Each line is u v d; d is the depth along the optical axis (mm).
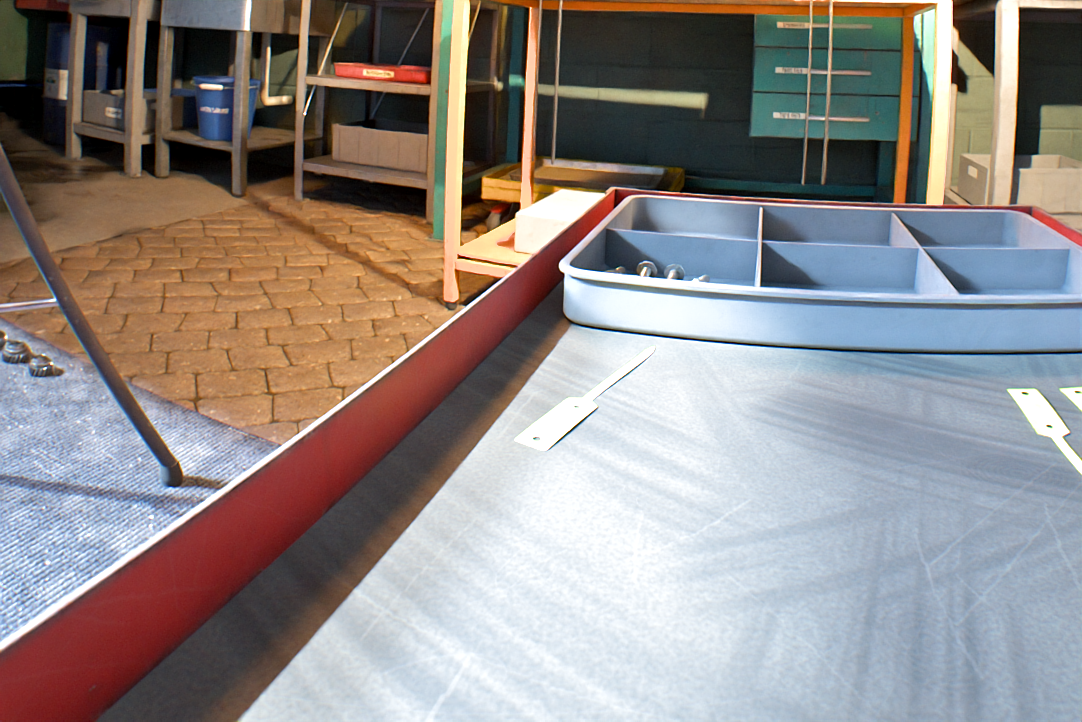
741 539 209
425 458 258
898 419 296
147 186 2188
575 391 335
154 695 111
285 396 948
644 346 400
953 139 2156
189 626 136
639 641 157
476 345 357
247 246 1699
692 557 200
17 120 2905
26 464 612
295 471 196
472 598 173
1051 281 461
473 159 2653
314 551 186
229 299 1314
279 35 2942
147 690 112
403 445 267
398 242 1911
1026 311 357
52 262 595
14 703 83
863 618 162
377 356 1151
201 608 142
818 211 635
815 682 137
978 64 2228
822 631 158
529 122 1879
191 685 118
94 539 522
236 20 2278
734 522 221
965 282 480
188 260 1515
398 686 132
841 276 505
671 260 540
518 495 237
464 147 2667
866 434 284
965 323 366
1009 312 359
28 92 3426
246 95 2280
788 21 1776
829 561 193
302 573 173
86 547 506
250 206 2123
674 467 262
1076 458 235
